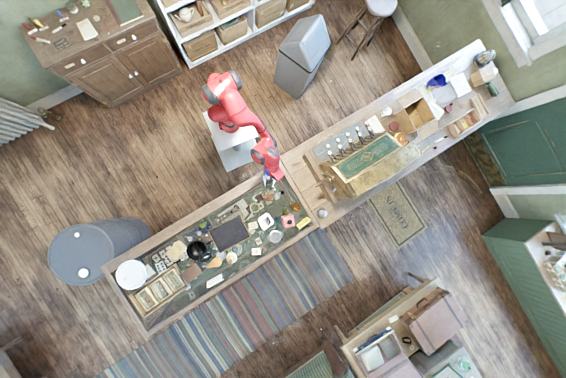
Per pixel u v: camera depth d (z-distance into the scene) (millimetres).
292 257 2690
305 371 2305
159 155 2565
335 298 2737
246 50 2721
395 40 2948
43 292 2384
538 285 2646
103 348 2430
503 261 2901
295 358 2657
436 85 1858
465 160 3002
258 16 2453
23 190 2396
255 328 2613
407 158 1349
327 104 2812
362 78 2877
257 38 2741
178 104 2608
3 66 1858
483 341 2939
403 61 2951
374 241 2819
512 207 2894
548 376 3028
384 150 1483
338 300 2740
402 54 2953
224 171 2641
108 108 2521
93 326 2426
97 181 2481
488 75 1929
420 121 1934
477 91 2012
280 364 2635
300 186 1799
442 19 2480
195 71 2644
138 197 2524
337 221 2774
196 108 2630
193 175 2599
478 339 2932
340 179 1463
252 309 2616
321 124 2794
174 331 2512
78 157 2468
